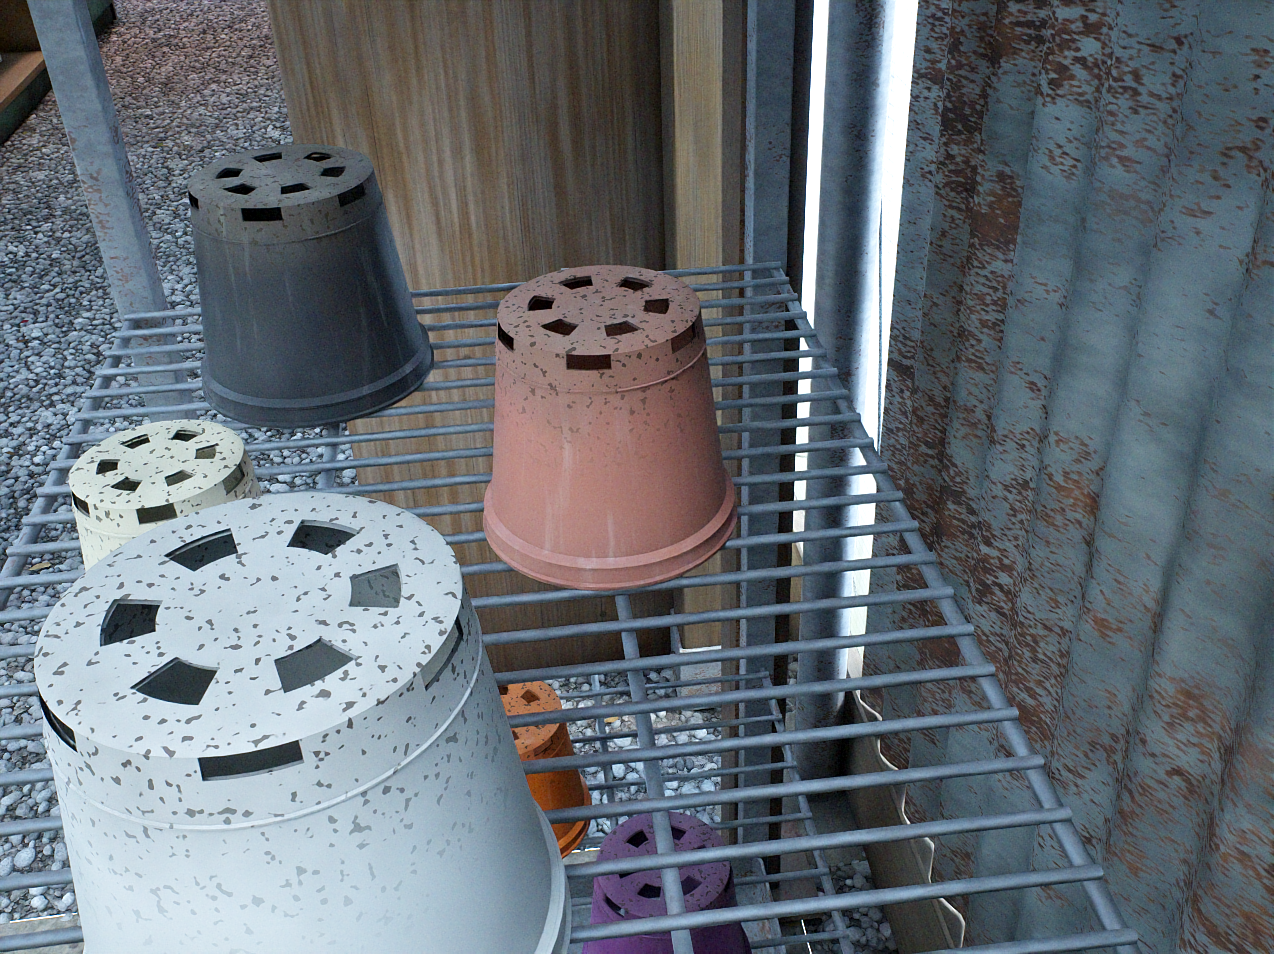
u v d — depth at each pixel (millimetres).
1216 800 600
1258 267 513
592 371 511
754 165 814
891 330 1025
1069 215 710
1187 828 647
